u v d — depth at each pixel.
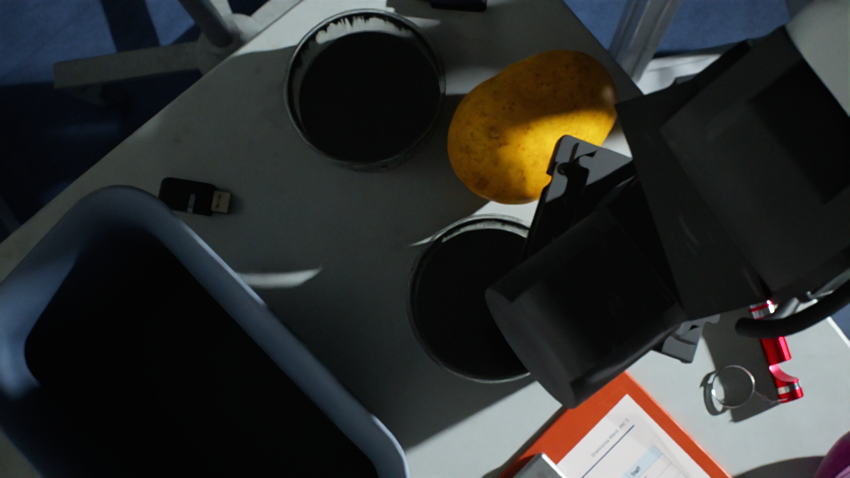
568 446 0.585
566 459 0.583
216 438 0.595
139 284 0.563
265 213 0.615
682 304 0.357
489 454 0.590
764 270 0.330
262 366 0.599
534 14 0.622
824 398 0.584
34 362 0.515
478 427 0.593
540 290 0.357
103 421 0.526
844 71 0.292
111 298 0.546
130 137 0.626
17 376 0.491
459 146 0.556
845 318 1.470
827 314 0.335
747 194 0.319
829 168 0.306
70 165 1.561
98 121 1.567
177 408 0.599
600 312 0.356
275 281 0.609
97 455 0.493
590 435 0.584
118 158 0.624
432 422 0.594
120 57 1.440
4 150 1.566
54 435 0.479
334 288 0.607
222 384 0.599
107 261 0.514
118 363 0.604
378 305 0.604
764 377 0.587
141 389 0.601
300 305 0.607
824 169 0.306
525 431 0.591
